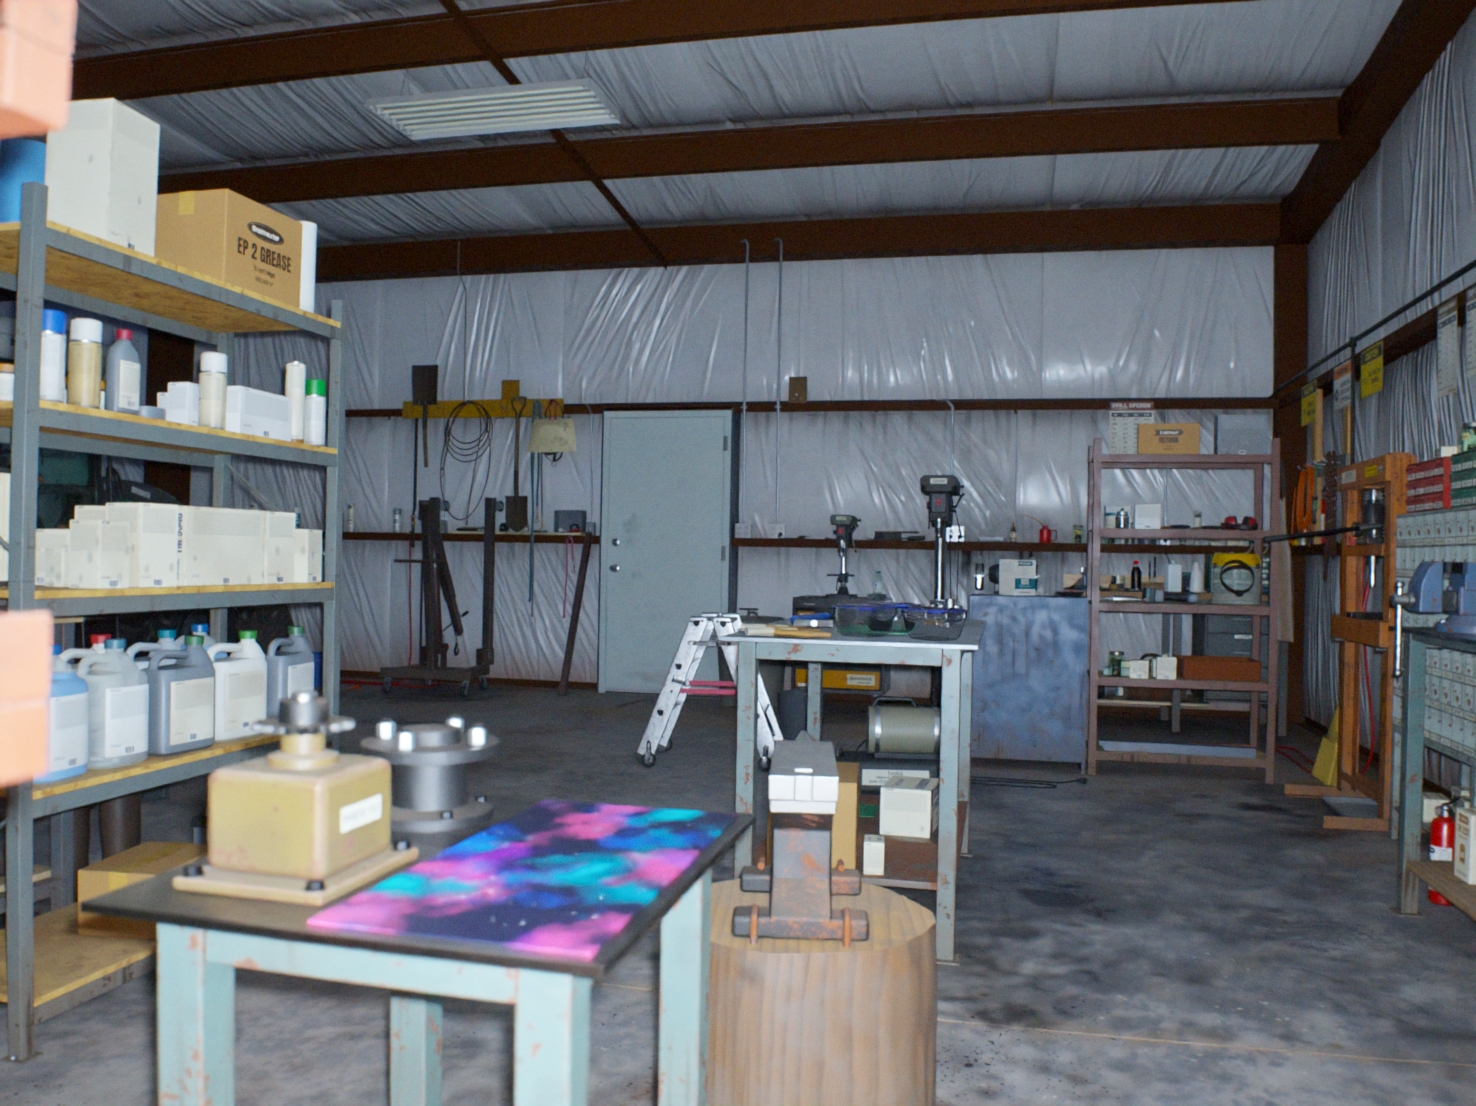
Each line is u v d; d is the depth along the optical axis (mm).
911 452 8538
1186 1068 2393
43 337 2363
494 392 9326
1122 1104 2230
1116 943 3202
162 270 2657
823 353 8703
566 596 9153
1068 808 4980
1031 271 8356
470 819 1319
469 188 7573
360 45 6073
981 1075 2360
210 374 2890
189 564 2821
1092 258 8260
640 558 8802
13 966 2280
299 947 999
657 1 5692
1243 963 3039
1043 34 5750
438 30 5968
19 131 585
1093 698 5784
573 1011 943
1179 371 8116
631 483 8824
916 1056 1733
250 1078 2260
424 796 1322
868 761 5193
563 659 9161
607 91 6555
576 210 8323
